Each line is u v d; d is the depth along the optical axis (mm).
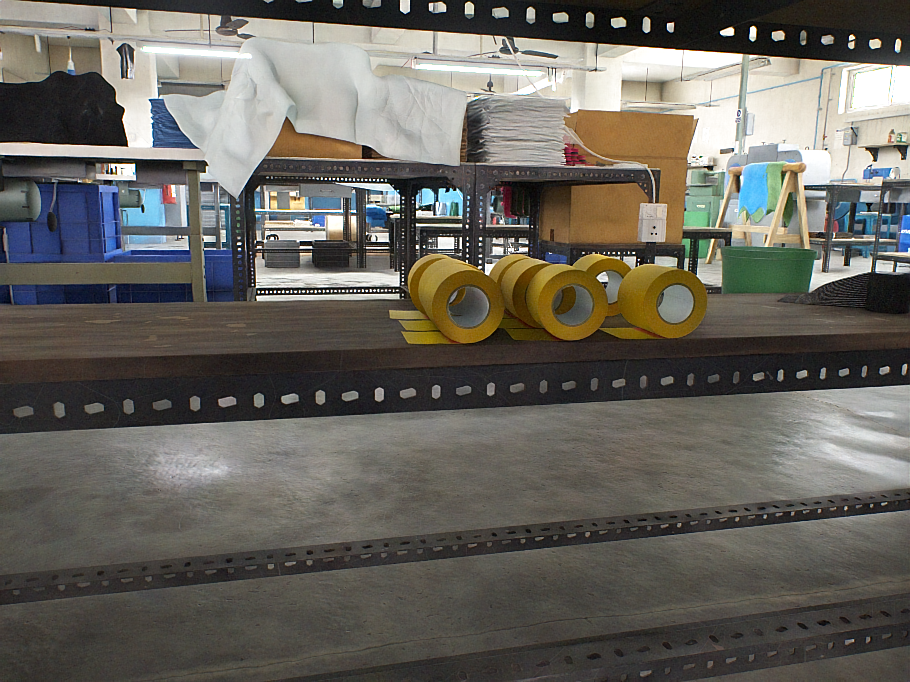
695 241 4454
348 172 2262
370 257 7538
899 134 9092
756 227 7024
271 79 2151
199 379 589
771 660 790
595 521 1056
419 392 636
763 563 1208
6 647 950
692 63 10551
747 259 2794
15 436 1779
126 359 573
